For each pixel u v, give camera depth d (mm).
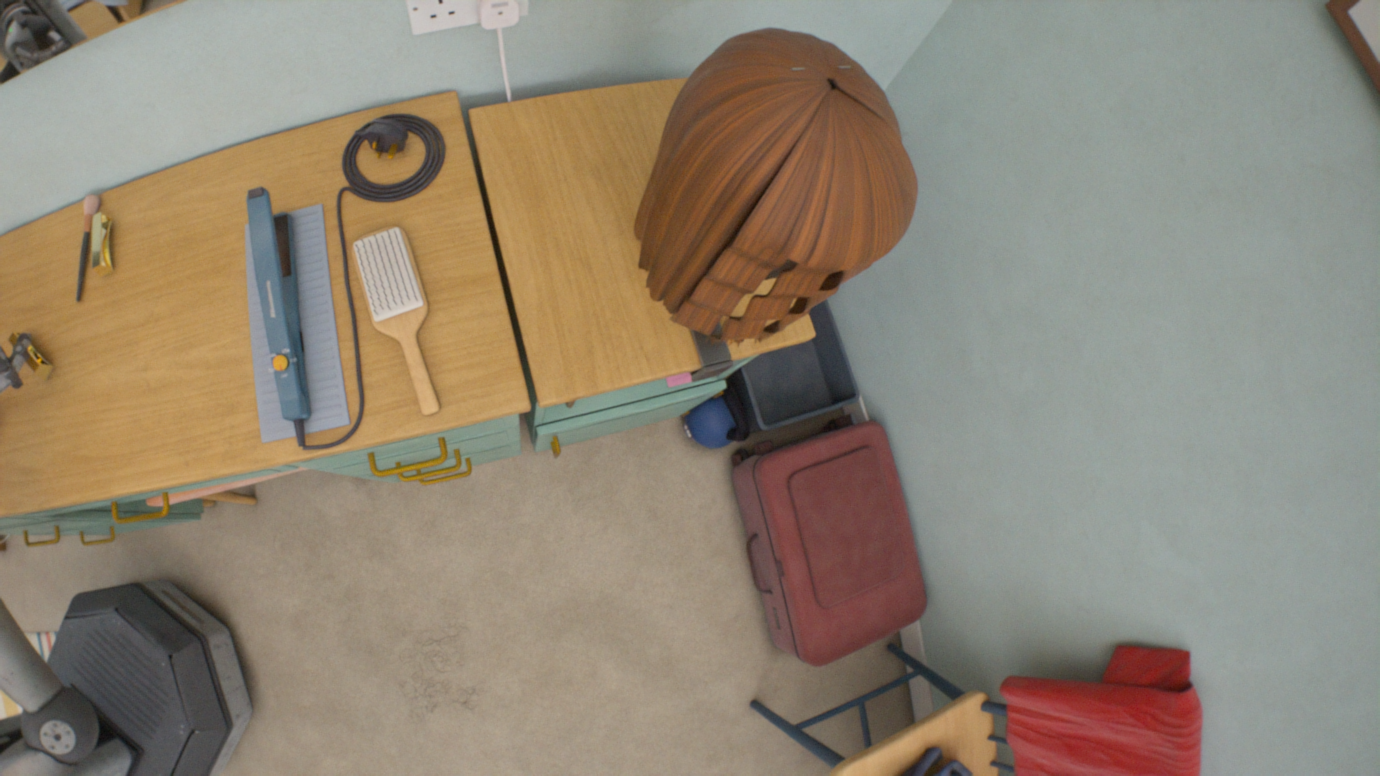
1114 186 545
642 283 687
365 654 1222
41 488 583
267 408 626
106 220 682
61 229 690
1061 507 732
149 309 658
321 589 1262
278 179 716
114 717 907
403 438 639
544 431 966
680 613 1275
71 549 1238
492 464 1365
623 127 752
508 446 1012
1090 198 594
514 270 687
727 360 659
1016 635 839
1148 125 461
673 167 414
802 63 333
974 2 686
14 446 595
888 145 328
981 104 756
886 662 1234
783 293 408
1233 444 400
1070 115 587
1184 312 468
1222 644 381
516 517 1331
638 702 1210
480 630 1252
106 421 614
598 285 685
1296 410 303
